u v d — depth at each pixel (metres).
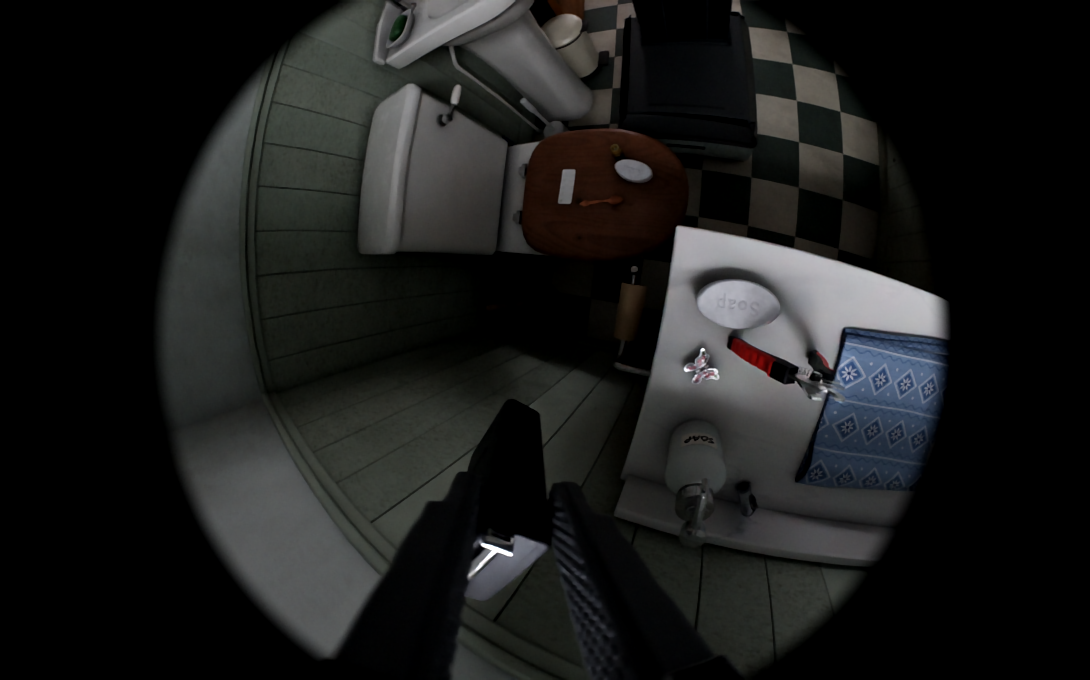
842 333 0.208
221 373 0.326
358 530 0.228
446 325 0.955
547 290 1.200
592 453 0.455
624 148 0.572
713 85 0.540
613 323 1.146
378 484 0.311
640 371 0.414
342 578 0.177
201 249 0.252
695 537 0.170
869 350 0.185
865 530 0.187
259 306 0.385
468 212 0.677
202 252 0.255
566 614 0.186
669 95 0.611
